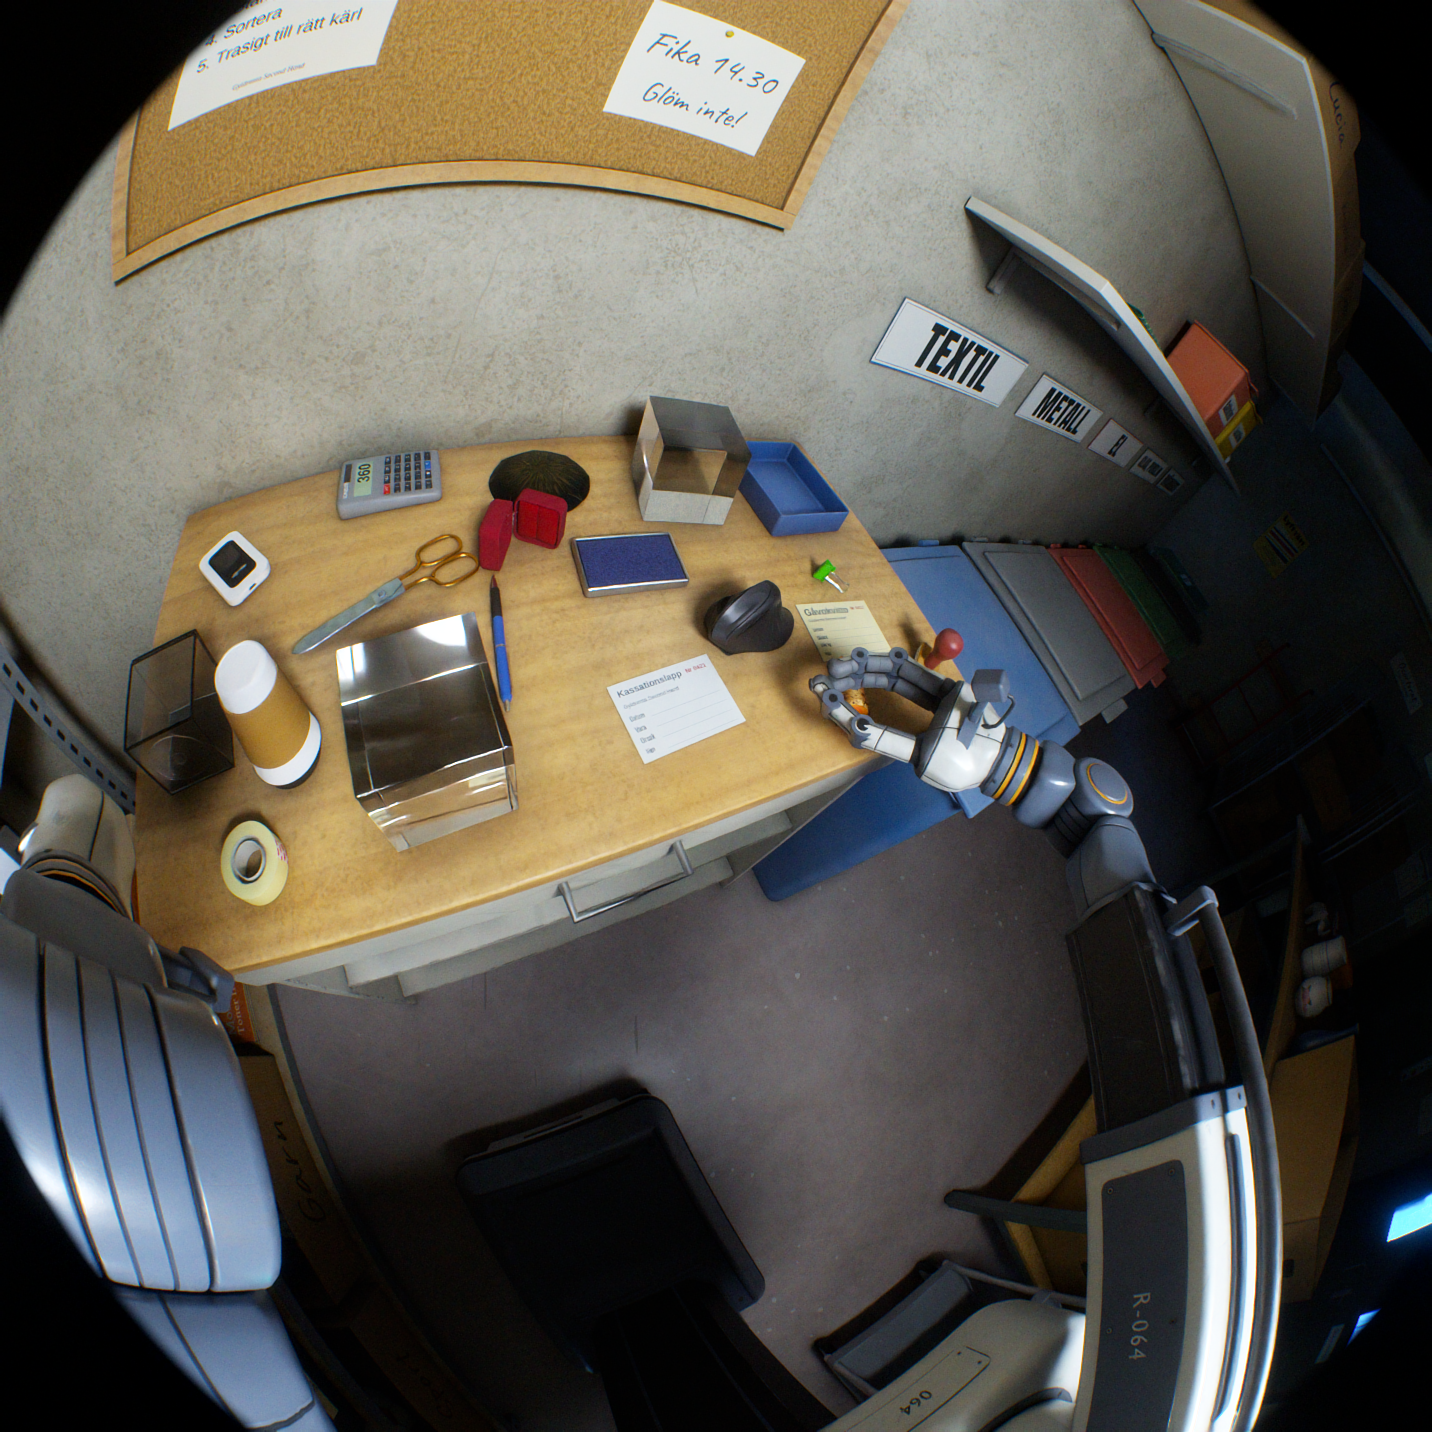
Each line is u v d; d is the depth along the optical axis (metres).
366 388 0.384
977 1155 1.178
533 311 0.423
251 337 0.247
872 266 0.531
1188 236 0.517
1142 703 2.974
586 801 0.383
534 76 0.191
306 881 0.266
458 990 0.989
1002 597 1.066
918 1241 0.986
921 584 0.924
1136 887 0.268
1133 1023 0.223
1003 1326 0.170
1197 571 2.895
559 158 0.280
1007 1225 0.868
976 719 0.381
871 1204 1.027
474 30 0.120
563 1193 0.669
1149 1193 0.142
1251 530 2.415
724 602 0.470
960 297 0.616
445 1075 0.877
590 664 0.442
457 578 0.431
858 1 0.175
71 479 0.146
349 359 0.345
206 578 0.307
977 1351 0.156
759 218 0.413
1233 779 2.690
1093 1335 0.100
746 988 1.252
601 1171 0.718
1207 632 2.931
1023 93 0.285
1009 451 1.056
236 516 0.352
